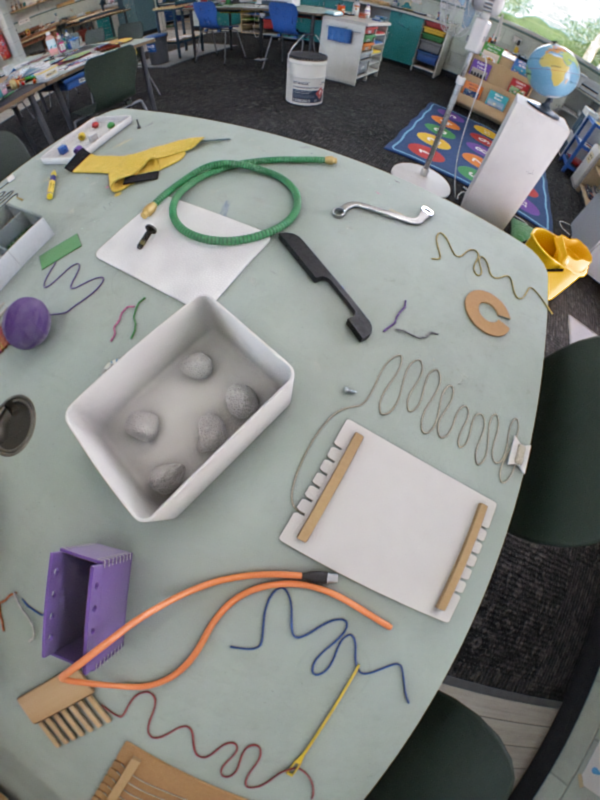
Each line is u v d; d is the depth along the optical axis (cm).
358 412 32.8
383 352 35.9
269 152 51.7
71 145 52.4
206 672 21.5
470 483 30.6
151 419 28.7
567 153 221.3
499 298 41.5
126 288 36.8
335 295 38.5
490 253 45.5
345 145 176.1
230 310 36.5
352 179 49.7
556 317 133.0
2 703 15.6
